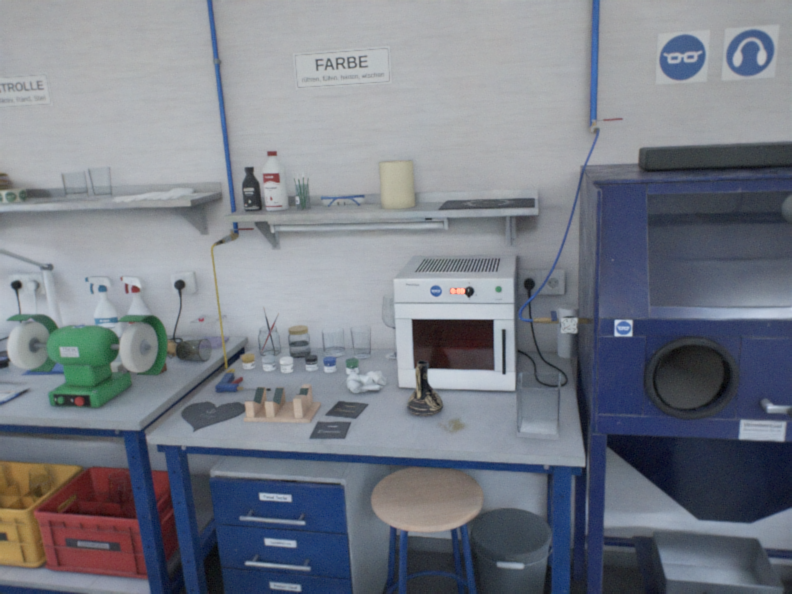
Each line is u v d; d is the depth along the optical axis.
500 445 1.708
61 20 2.399
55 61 2.445
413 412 1.896
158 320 2.031
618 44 2.059
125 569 2.134
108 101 2.445
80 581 2.138
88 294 2.679
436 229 2.325
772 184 1.580
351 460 1.790
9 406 2.025
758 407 1.600
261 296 2.528
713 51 2.012
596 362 1.651
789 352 1.553
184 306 2.606
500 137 2.201
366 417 1.910
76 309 2.709
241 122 2.365
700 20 1.997
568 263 2.265
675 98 2.066
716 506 1.876
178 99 2.389
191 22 2.306
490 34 2.124
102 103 2.451
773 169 1.677
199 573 2.012
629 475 2.421
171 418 1.974
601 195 1.545
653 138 2.109
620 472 2.425
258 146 2.375
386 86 2.232
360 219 2.215
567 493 1.685
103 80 2.427
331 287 2.461
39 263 2.467
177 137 2.428
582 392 2.260
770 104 2.019
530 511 2.539
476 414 1.891
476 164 2.240
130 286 2.631
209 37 2.308
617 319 1.612
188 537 1.965
